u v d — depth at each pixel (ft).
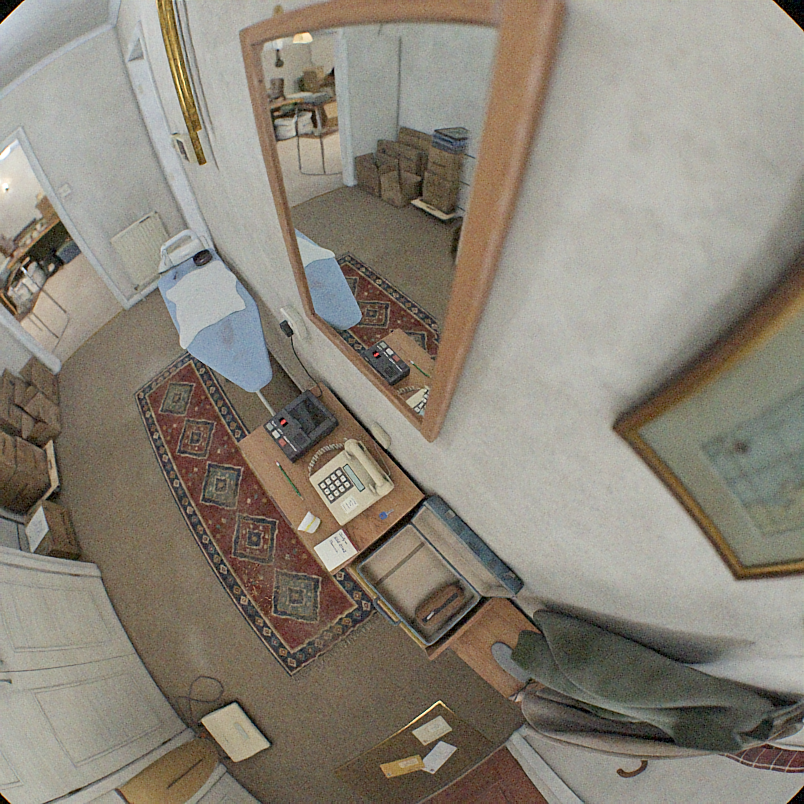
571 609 2.120
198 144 1.907
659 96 0.254
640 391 0.721
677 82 0.205
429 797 2.896
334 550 3.002
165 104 2.201
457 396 1.586
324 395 3.812
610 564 1.304
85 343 7.075
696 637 0.915
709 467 0.581
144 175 5.287
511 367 1.125
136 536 4.879
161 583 4.538
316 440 3.445
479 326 1.126
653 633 1.254
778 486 0.391
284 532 5.176
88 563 4.229
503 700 3.892
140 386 6.397
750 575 0.515
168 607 4.348
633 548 1.087
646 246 0.493
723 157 0.240
